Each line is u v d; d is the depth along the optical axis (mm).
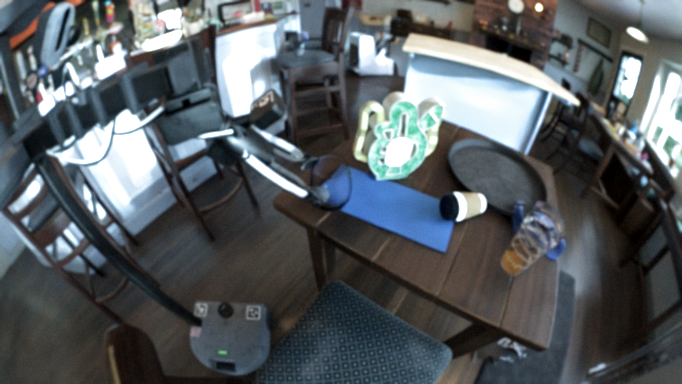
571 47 2287
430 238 470
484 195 554
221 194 1652
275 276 1201
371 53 3299
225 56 1448
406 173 603
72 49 654
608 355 511
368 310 611
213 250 1304
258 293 1125
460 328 952
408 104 466
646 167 781
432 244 459
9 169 92
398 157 560
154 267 1181
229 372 734
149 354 225
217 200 1608
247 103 1845
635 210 979
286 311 1061
